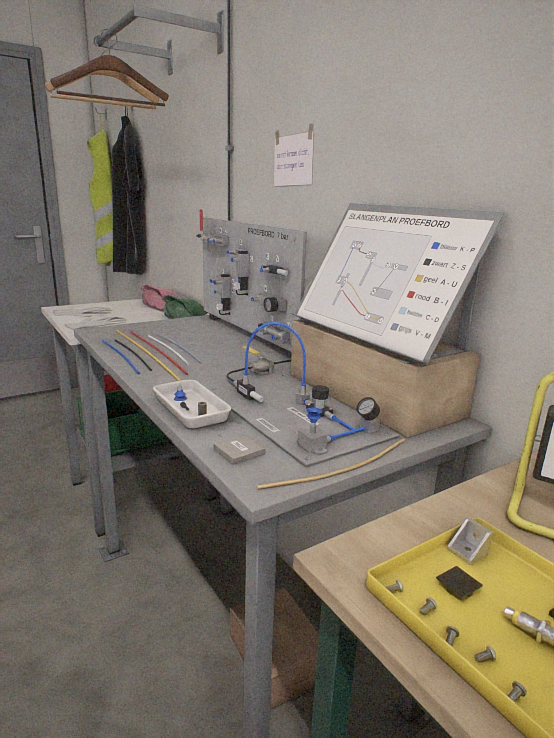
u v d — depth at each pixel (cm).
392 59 114.7
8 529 209.3
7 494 232.7
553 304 93.1
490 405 107.8
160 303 219.5
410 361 99.6
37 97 292.9
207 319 188.7
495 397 106.4
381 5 114.8
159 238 252.6
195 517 221.2
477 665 52.5
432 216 107.5
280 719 137.9
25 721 135.0
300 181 149.7
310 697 144.1
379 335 107.0
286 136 151.9
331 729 74.2
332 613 67.9
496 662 52.9
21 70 284.9
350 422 106.5
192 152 206.6
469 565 66.7
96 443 182.8
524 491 84.7
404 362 99.3
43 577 184.5
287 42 144.8
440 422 106.6
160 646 158.5
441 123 106.7
